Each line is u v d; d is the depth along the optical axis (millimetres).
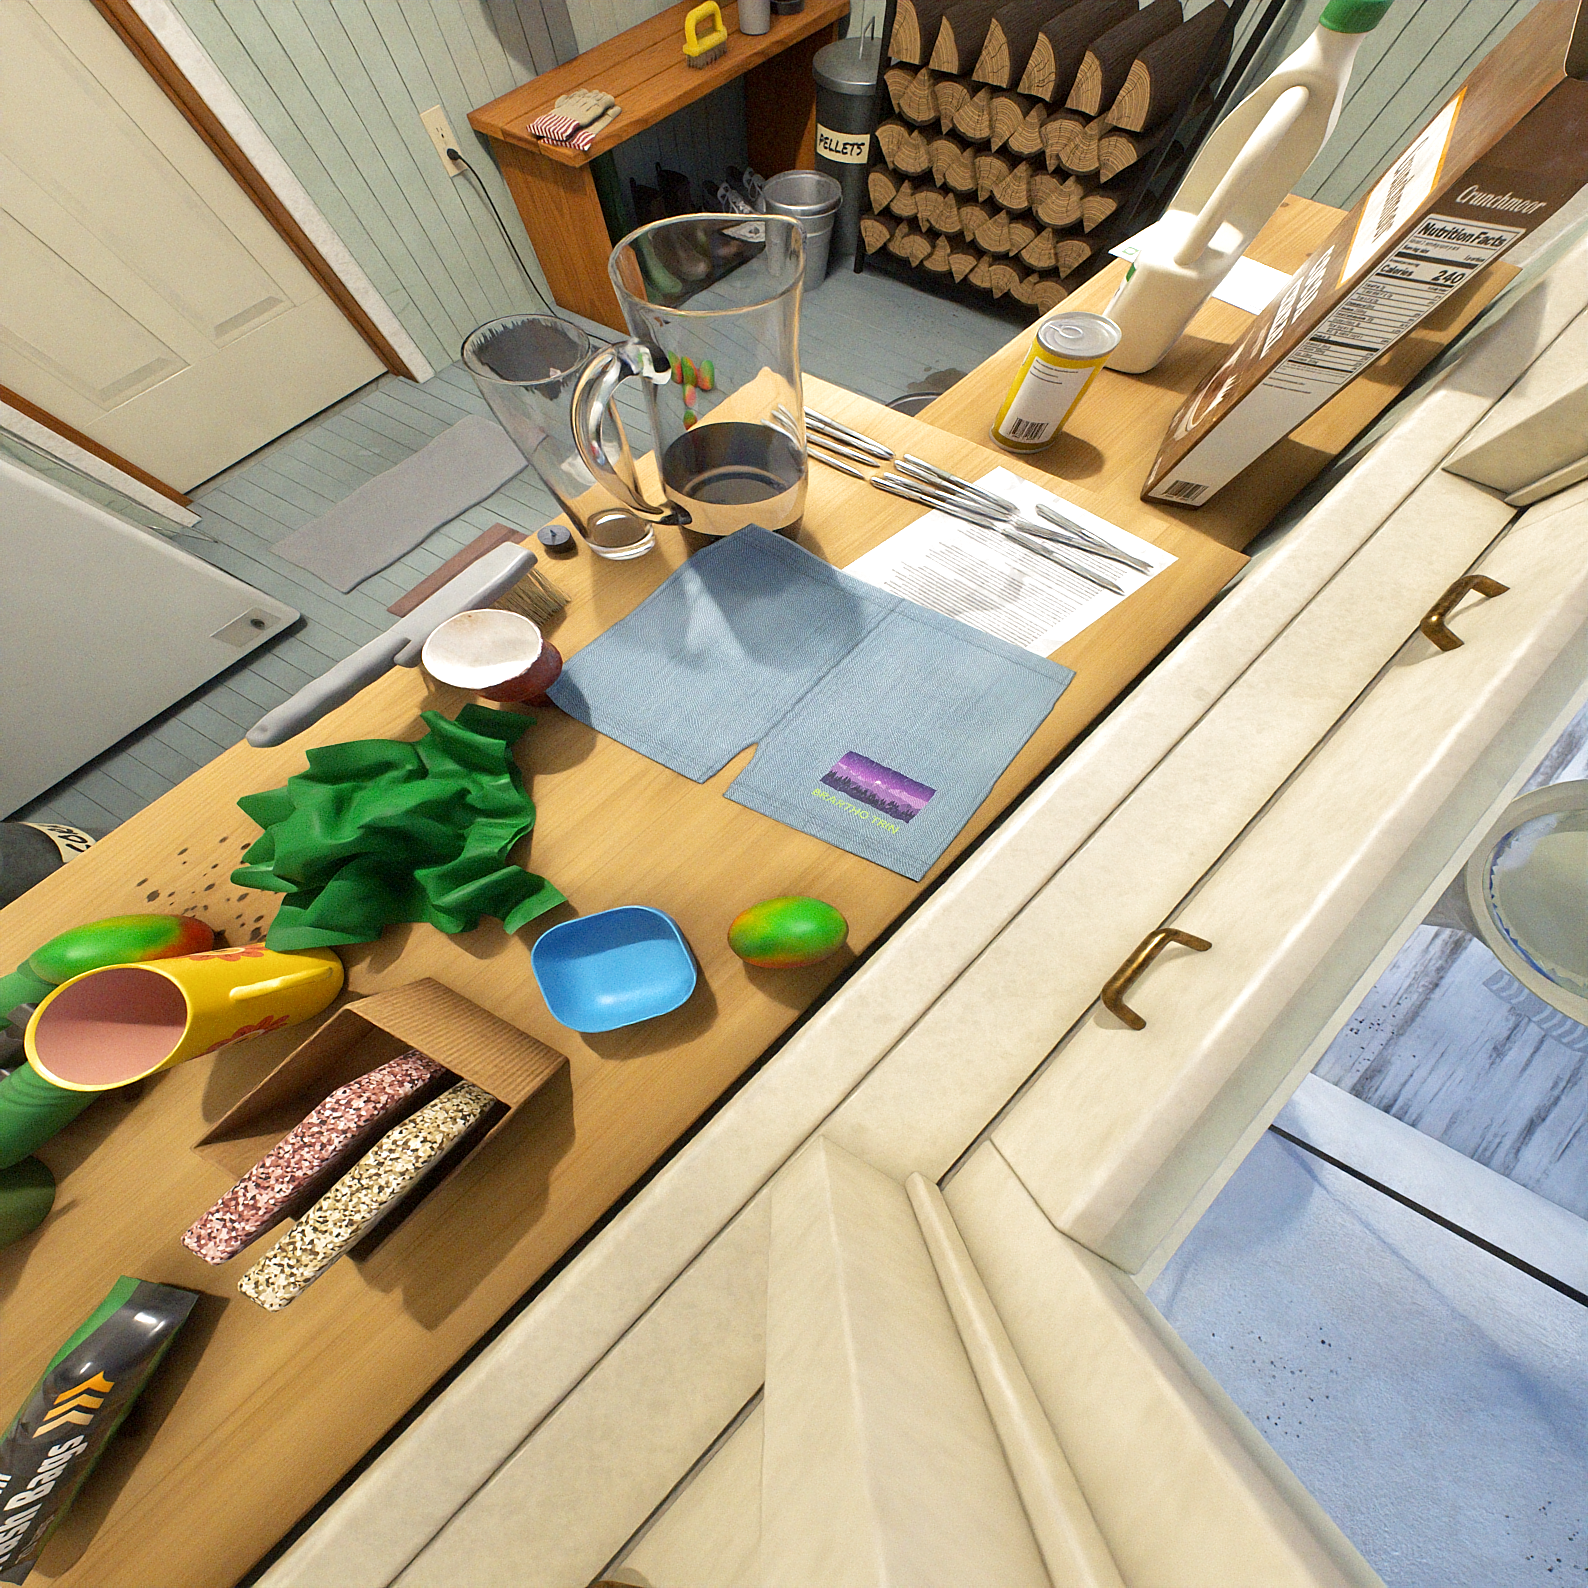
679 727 407
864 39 1367
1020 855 272
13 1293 317
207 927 355
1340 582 313
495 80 1254
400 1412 301
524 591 407
